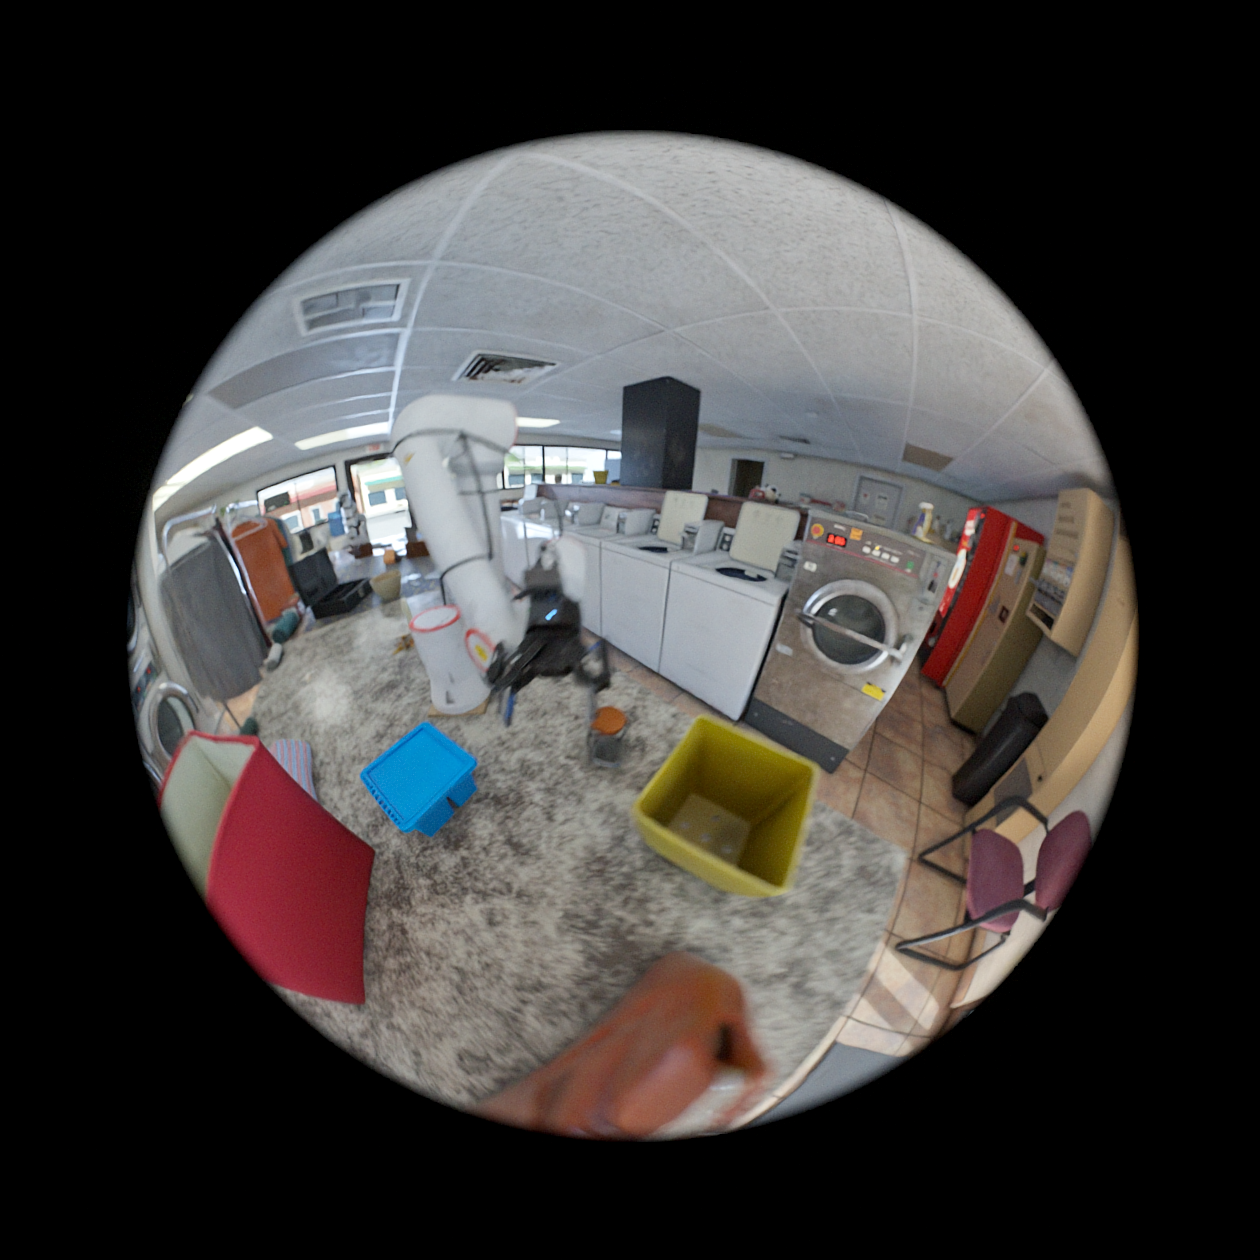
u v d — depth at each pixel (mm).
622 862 359
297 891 114
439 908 256
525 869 335
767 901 297
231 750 134
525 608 443
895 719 1744
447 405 326
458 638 533
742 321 871
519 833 383
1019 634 1024
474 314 760
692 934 267
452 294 560
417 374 1246
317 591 954
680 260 504
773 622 1405
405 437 295
